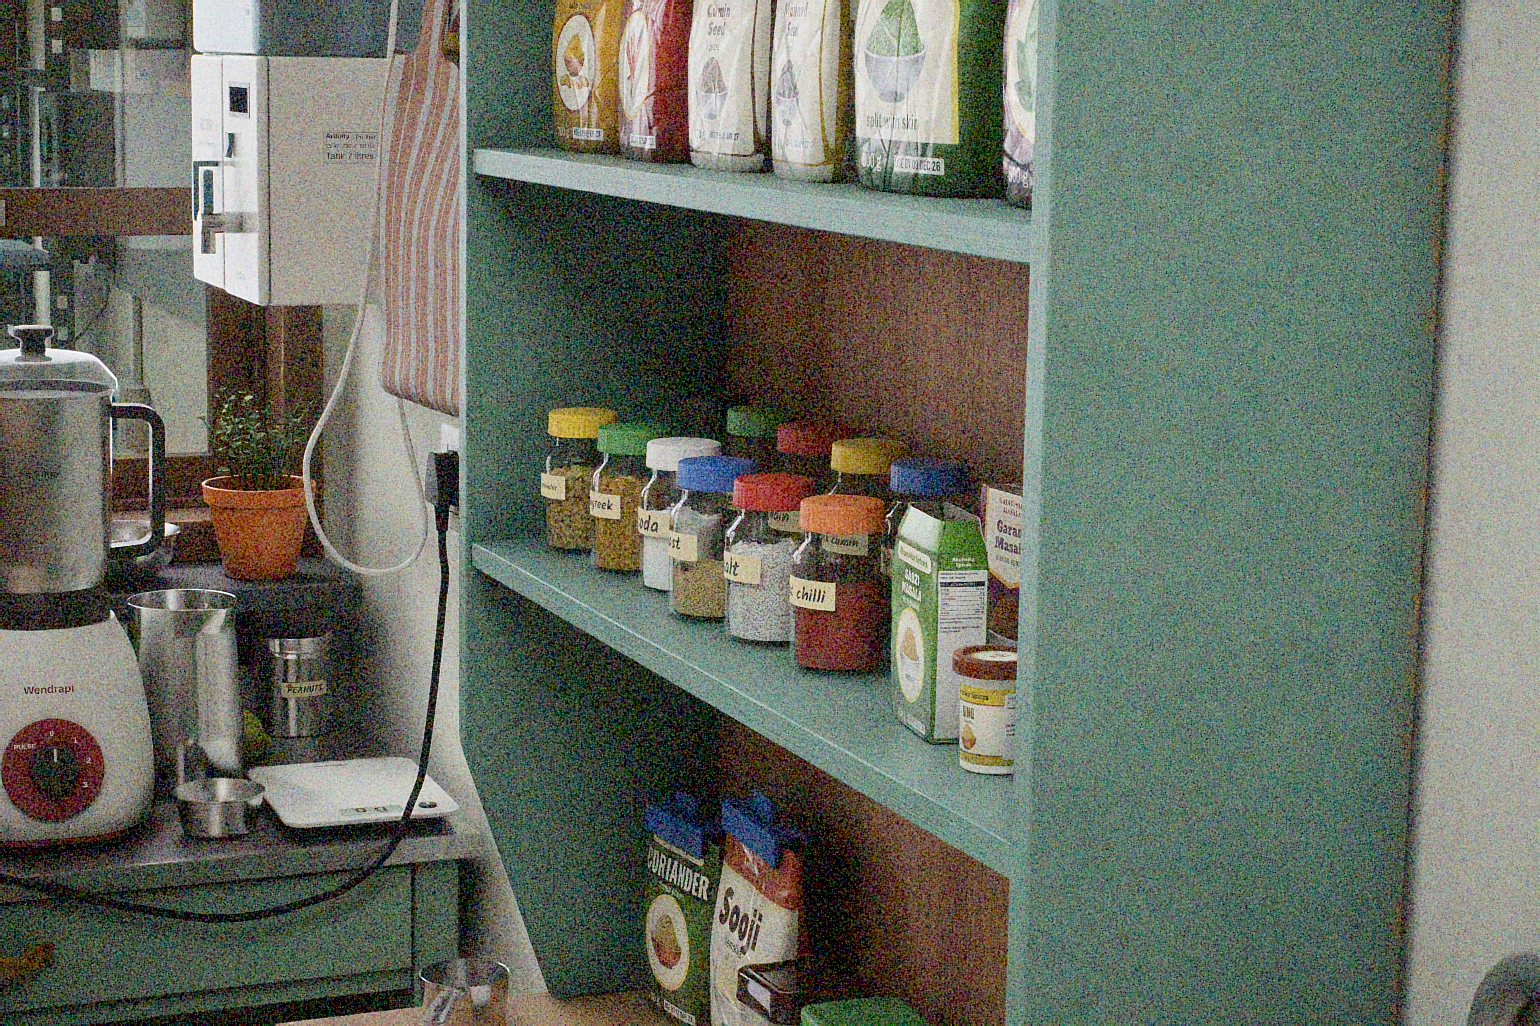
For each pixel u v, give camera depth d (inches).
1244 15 49.41
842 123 62.14
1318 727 52.34
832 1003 70.80
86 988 102.66
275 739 120.78
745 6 66.35
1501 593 51.21
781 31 64.17
